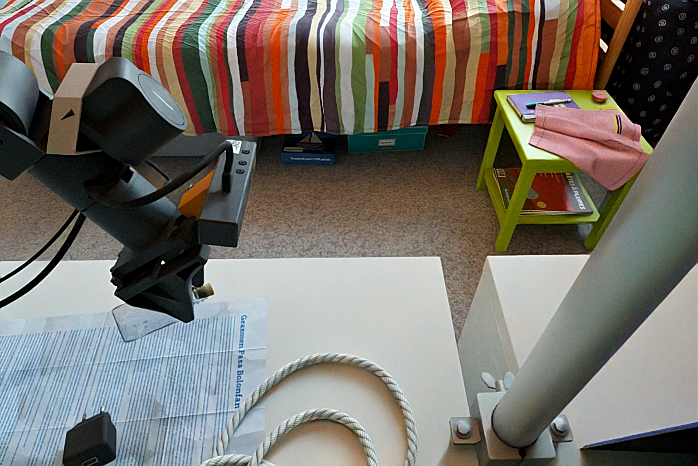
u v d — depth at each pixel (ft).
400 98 4.451
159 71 4.297
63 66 4.248
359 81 4.368
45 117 1.069
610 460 1.452
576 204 4.423
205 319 1.841
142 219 1.223
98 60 4.237
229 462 1.409
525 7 4.133
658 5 4.300
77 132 1.003
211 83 4.383
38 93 1.105
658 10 4.303
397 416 1.562
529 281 1.966
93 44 4.199
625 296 0.777
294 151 5.416
